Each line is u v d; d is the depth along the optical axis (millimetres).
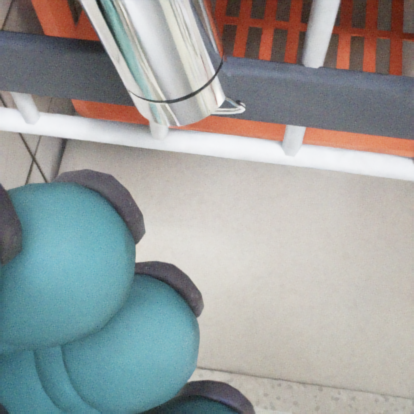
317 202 730
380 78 156
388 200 731
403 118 165
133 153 758
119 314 57
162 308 58
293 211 725
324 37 147
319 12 139
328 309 675
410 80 156
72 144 764
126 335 56
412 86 155
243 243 708
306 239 710
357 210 726
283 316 671
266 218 721
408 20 848
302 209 726
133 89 132
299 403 629
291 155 199
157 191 736
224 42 832
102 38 119
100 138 205
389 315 672
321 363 650
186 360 59
